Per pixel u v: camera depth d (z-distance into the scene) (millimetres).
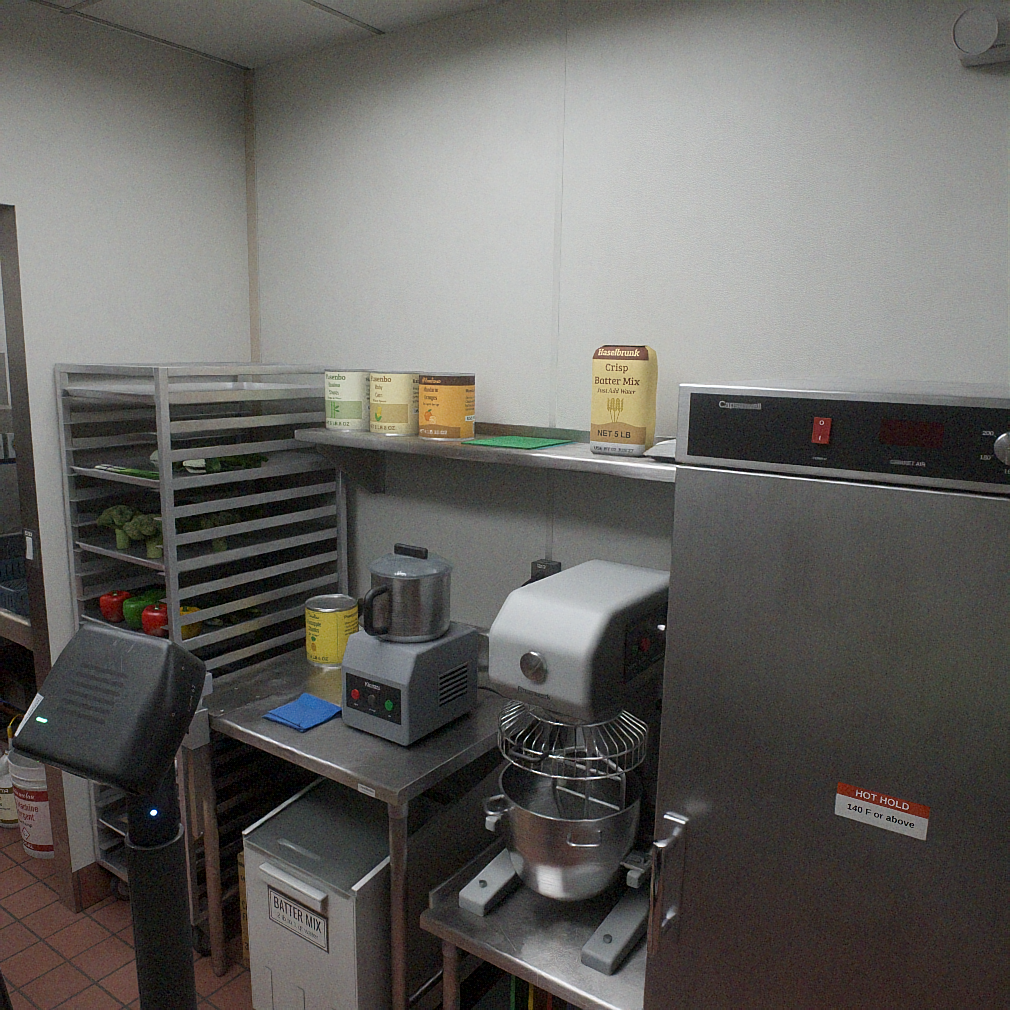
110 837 2743
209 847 2369
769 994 1287
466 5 2281
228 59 2737
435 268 2509
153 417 2684
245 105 2870
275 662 2543
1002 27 1584
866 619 1129
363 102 2575
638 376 1961
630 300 2171
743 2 1905
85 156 2450
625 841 1815
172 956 778
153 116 2608
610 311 2208
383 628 2028
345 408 2480
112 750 662
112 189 2531
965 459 1032
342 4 2284
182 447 2845
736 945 1308
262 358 2998
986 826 1077
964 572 1052
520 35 2239
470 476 2545
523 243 2326
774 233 1943
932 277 1772
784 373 1977
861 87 1794
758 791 1252
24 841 3021
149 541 2416
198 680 724
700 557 1252
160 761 676
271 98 2795
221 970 2449
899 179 1779
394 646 2022
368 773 1889
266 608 2743
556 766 1920
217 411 2896
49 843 2992
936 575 1071
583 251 2227
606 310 2214
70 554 2538
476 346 2465
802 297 1929
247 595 2881
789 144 1896
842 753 1172
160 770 677
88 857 2728
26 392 2401
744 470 1208
